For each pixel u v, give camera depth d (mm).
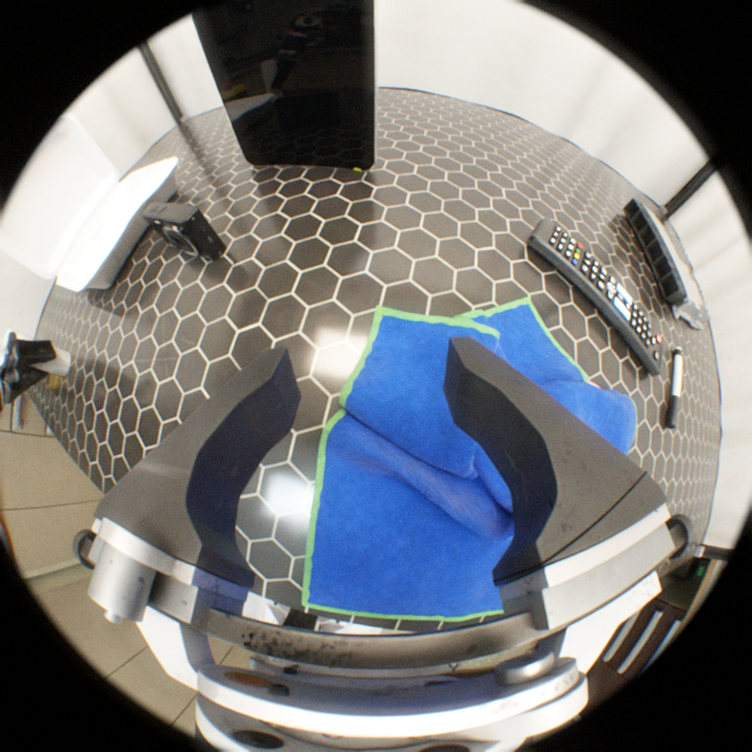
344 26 60
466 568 139
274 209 213
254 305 188
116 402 172
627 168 245
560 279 192
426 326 170
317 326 183
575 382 134
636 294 192
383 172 223
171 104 263
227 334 183
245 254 200
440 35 156
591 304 187
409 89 343
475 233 202
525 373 164
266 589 139
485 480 138
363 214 207
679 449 147
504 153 242
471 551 143
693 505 123
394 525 150
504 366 73
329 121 164
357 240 200
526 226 206
